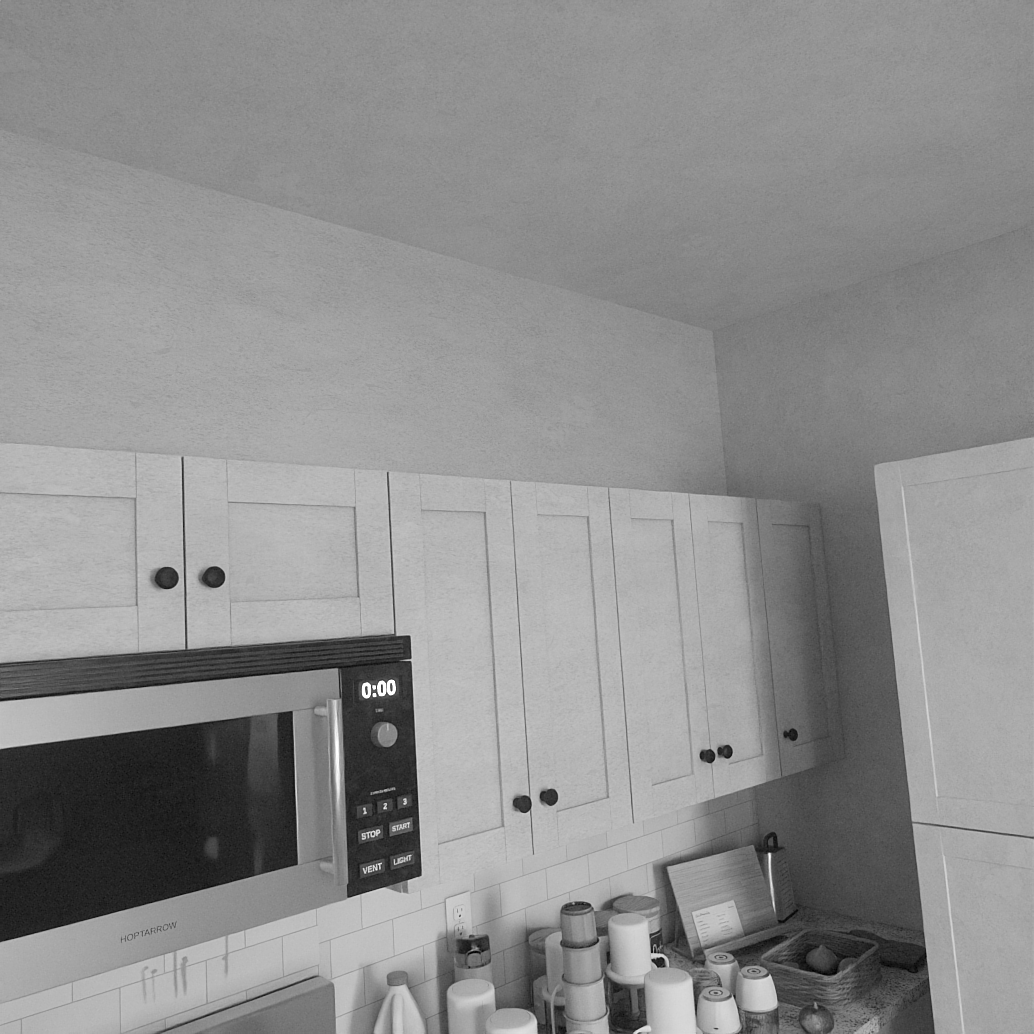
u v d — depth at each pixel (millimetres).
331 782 1369
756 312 2848
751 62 1522
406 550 1651
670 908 2495
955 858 1813
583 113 1646
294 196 1892
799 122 1724
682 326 2901
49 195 1621
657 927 2449
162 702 1264
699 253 2338
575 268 2388
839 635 2643
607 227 2144
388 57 1447
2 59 1392
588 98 1599
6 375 1535
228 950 1658
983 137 1826
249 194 1871
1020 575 1738
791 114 1694
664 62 1507
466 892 2029
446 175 1844
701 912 2379
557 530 1936
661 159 1833
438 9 1341
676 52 1481
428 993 1935
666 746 2089
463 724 1699
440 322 2209
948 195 2086
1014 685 1740
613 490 2065
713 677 2232
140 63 1423
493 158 1787
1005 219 2244
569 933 1755
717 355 2997
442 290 2227
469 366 2256
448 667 1692
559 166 1836
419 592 1658
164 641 1333
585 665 1941
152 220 1745
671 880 2386
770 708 2383
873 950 2131
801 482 2751
